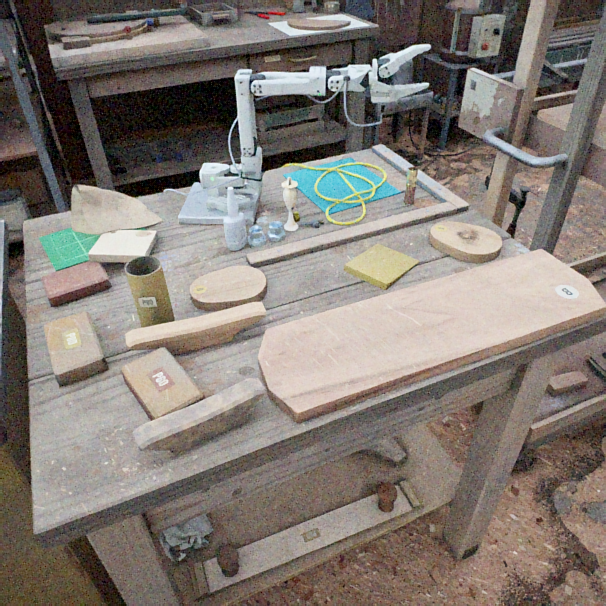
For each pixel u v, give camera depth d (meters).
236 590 1.117
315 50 2.491
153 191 2.944
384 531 1.211
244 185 1.063
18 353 0.932
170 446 0.604
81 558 0.953
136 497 0.584
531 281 0.830
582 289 0.811
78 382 0.715
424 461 1.350
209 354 0.749
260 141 2.858
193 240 0.988
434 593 1.273
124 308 0.835
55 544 0.574
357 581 1.301
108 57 2.137
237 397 0.628
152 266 0.758
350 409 0.666
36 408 0.681
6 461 0.727
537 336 0.752
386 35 3.002
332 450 0.813
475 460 1.115
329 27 2.446
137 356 0.750
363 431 0.818
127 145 2.891
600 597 1.275
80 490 0.588
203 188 1.037
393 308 0.786
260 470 0.763
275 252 0.925
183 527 1.190
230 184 1.035
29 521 0.817
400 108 2.917
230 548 1.115
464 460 1.558
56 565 0.911
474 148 3.331
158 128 2.981
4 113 2.469
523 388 0.910
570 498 1.469
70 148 2.966
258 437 0.636
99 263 0.893
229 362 0.736
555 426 1.418
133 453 0.624
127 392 0.698
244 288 0.836
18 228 2.402
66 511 0.568
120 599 1.212
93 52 2.105
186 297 0.853
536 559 1.334
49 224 1.046
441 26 3.498
